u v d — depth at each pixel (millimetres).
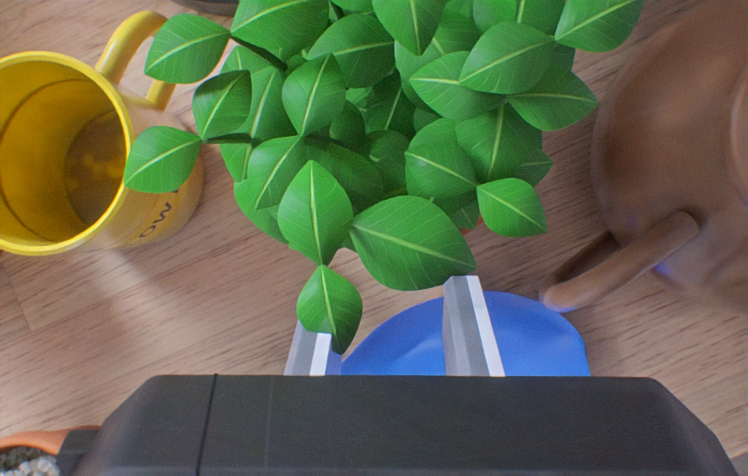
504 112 185
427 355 344
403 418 111
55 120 333
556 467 102
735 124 230
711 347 343
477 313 162
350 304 153
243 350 360
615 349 346
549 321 331
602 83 348
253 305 360
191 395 117
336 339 155
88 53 367
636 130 268
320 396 116
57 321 367
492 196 182
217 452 106
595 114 348
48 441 301
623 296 346
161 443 107
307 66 173
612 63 347
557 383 118
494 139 185
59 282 367
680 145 252
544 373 339
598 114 300
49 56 269
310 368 141
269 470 102
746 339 342
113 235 285
